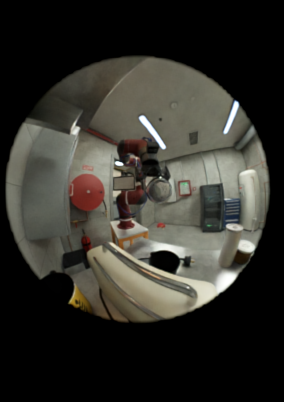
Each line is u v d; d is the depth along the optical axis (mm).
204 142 1329
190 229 1711
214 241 851
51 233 153
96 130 1123
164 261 166
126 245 1373
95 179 997
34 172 121
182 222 2135
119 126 1137
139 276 66
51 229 158
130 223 698
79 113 101
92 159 1116
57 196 205
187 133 1205
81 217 892
